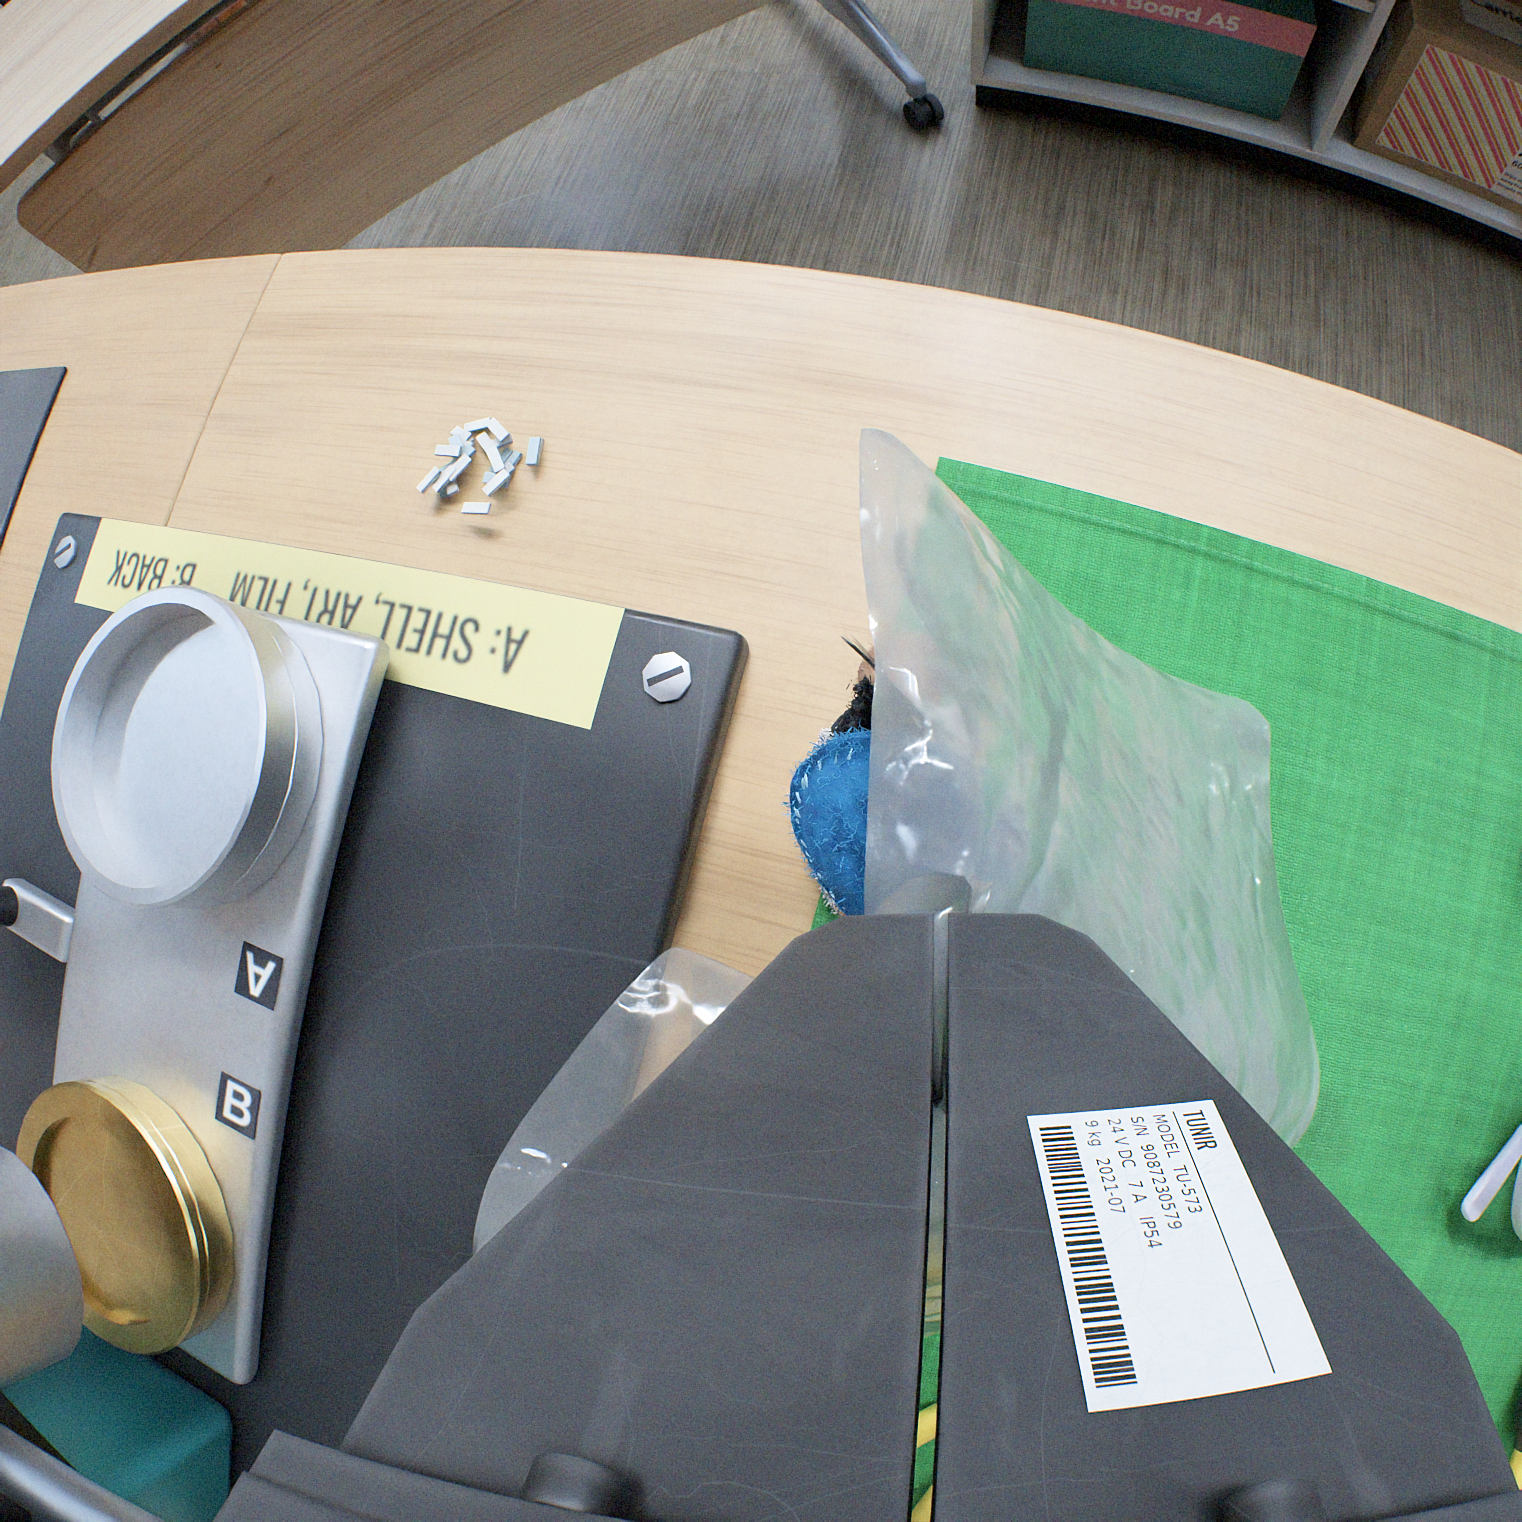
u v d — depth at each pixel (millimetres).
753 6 923
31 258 1555
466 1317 53
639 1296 54
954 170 1194
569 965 205
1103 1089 69
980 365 219
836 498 221
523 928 208
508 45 826
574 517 231
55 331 283
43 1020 230
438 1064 208
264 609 229
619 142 1290
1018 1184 61
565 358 237
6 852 239
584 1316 53
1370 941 185
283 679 193
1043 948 91
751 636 220
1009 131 1190
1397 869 186
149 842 198
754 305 231
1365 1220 177
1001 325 220
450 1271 201
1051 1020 79
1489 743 185
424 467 240
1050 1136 65
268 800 186
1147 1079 70
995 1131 66
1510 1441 159
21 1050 231
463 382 242
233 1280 194
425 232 1327
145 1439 173
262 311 260
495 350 241
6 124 560
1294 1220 53
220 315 264
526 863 210
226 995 203
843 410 223
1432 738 188
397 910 213
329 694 206
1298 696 194
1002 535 209
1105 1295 50
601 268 240
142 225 766
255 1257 197
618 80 1312
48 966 231
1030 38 1024
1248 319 1103
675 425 230
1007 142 1188
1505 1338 165
